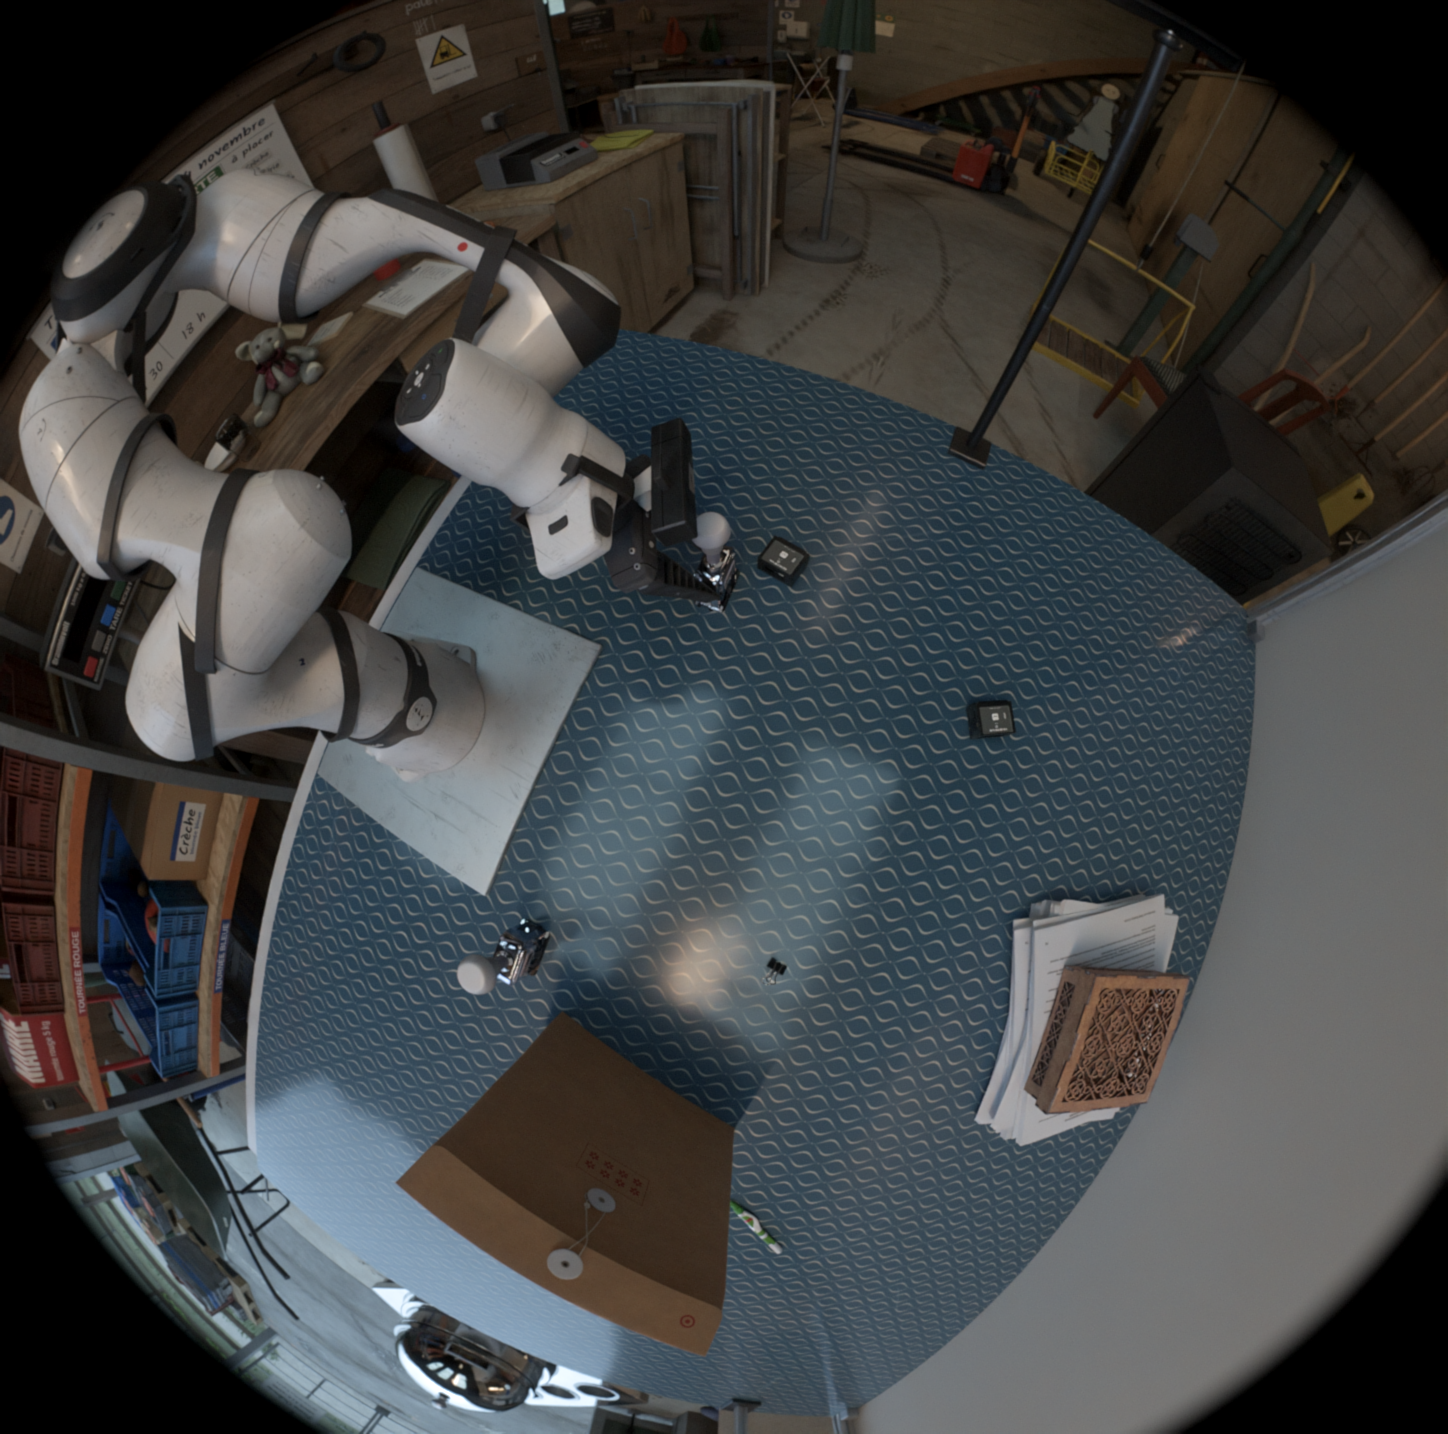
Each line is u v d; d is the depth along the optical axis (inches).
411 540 50.12
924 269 76.77
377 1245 15.03
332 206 5.15
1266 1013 13.55
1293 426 34.71
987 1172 17.92
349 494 51.10
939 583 24.08
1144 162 76.05
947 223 83.83
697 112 35.96
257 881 47.68
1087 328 75.43
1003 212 89.23
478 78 18.11
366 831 21.32
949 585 24.07
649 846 21.50
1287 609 20.62
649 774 22.12
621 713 22.65
